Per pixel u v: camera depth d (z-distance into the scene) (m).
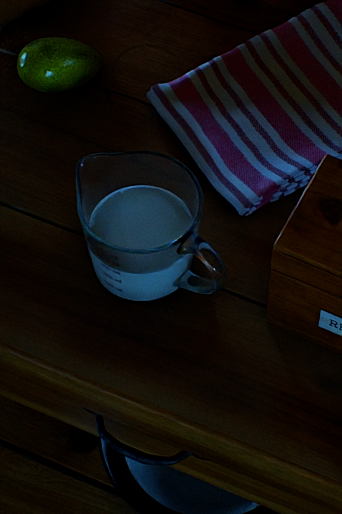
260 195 1.348
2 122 1.423
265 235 1.351
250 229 1.355
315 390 1.265
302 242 1.196
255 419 1.250
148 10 1.501
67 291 1.320
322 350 1.286
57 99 1.438
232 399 1.260
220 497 1.939
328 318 1.244
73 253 1.342
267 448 1.235
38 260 1.338
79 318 1.304
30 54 1.386
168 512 1.853
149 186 1.308
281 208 1.367
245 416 1.252
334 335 1.263
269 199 1.363
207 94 1.419
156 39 1.480
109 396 1.268
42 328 1.299
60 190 1.379
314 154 1.375
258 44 1.449
